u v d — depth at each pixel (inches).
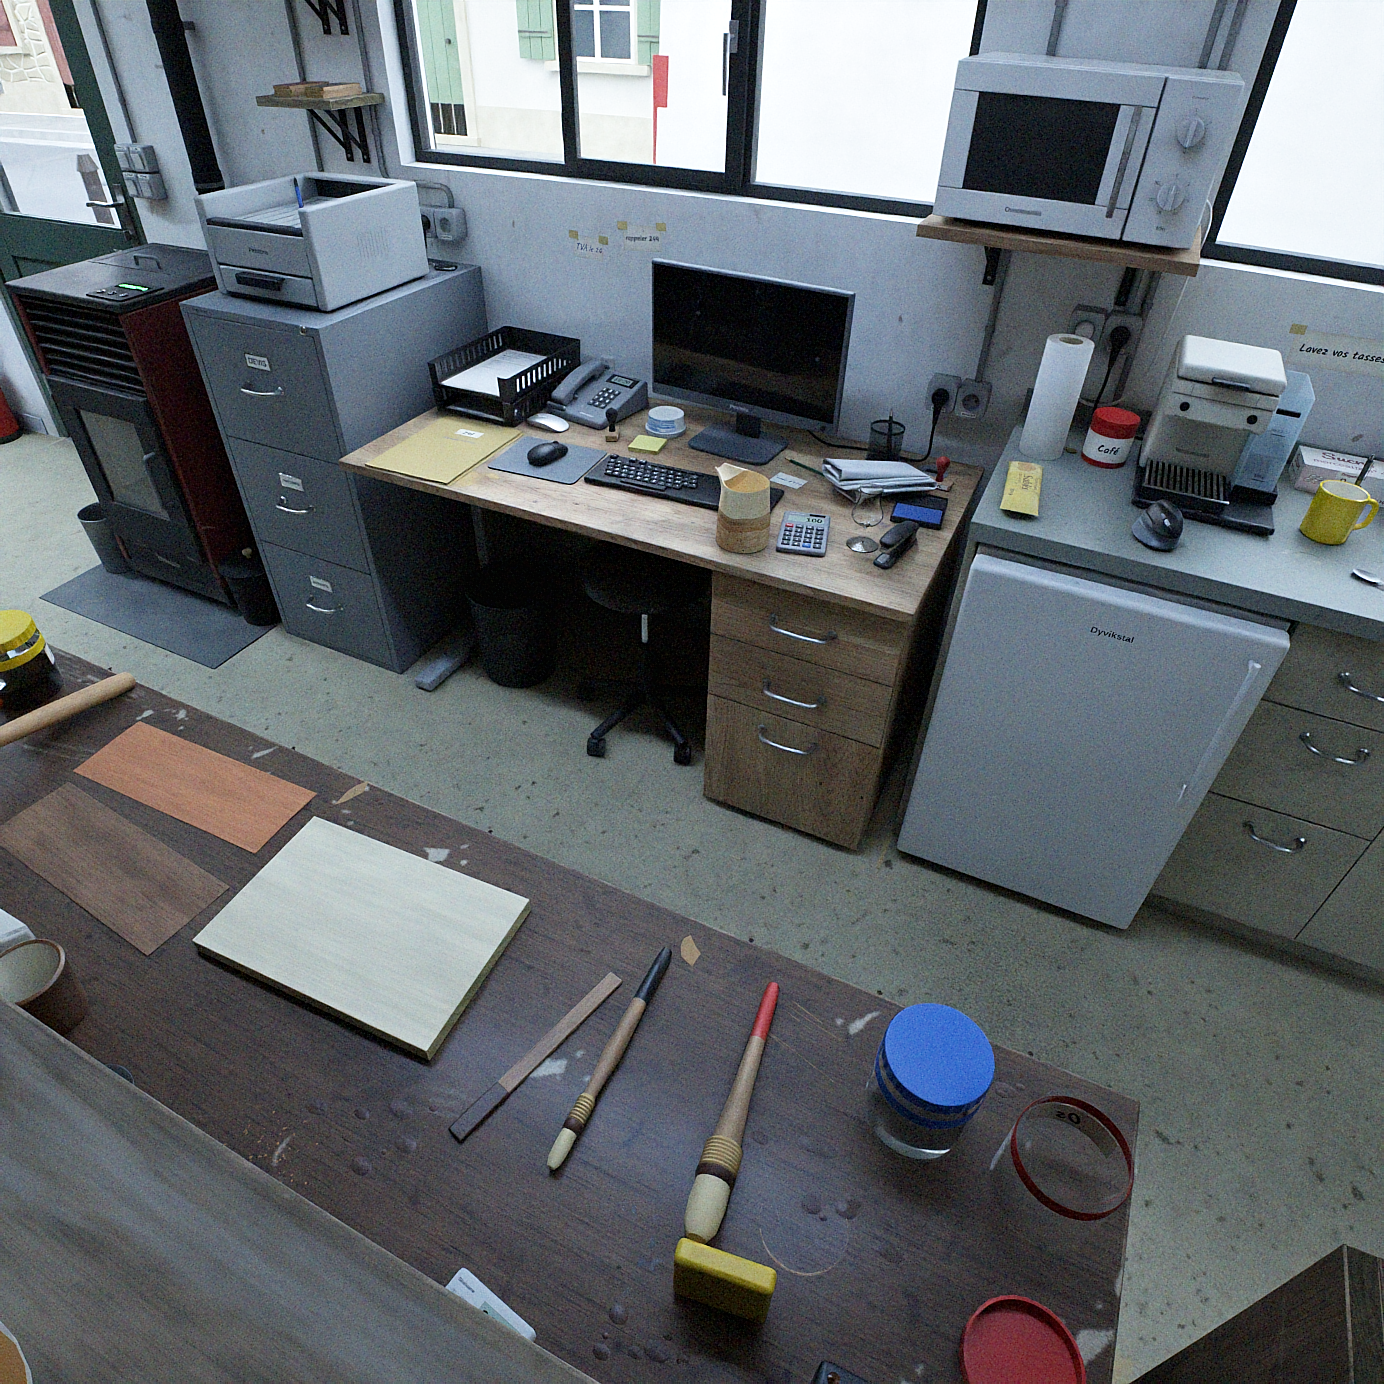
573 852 82.75
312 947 33.06
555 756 92.67
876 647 67.59
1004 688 66.23
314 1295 10.09
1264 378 55.44
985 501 63.84
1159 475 63.72
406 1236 26.11
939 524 72.60
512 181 87.41
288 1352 9.63
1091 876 73.10
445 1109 29.16
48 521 129.17
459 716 97.22
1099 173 55.31
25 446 149.42
